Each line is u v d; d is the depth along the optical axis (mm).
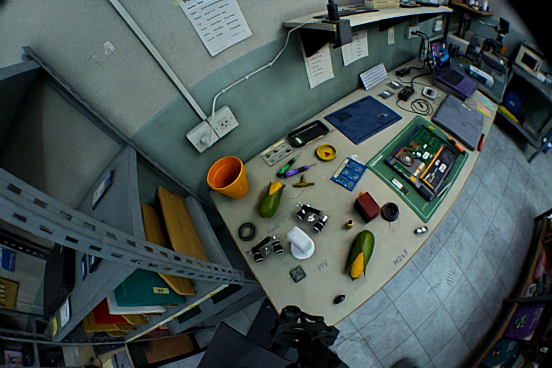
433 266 868
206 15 302
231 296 870
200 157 668
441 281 799
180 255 360
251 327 1175
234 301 854
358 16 279
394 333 814
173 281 501
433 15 340
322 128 722
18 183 90
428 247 933
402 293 905
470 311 588
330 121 724
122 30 231
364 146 623
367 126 648
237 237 663
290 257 568
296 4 348
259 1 315
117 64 291
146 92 395
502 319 380
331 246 535
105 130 387
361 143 632
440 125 504
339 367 183
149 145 520
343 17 293
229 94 536
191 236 596
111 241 207
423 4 253
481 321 499
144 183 608
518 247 469
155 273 534
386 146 584
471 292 638
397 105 633
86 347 721
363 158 606
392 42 575
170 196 643
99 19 175
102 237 195
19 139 213
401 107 623
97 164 447
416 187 473
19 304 460
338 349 918
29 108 193
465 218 845
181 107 489
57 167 354
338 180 608
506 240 569
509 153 677
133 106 402
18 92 121
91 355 679
